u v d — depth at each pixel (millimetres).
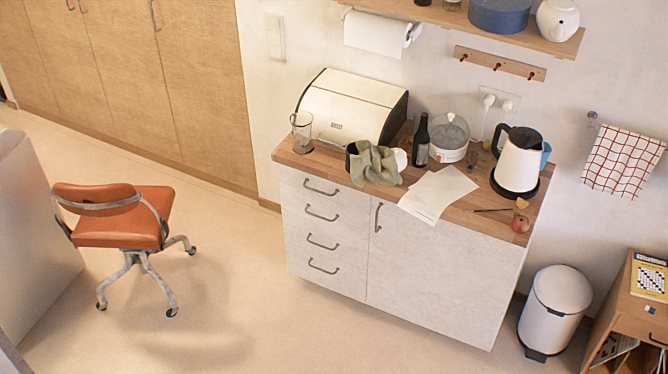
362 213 2317
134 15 2821
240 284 2913
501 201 2101
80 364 2580
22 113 3954
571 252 2478
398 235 2300
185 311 2798
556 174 2270
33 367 2561
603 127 1968
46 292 2711
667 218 2142
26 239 2506
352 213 2345
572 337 2657
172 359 2610
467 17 1883
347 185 2209
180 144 3311
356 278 2609
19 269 2507
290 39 2471
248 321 2758
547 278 2439
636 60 1836
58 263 2746
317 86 2357
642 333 2103
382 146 2203
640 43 1795
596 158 2055
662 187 2074
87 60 3234
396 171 2154
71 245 2805
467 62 2151
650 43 1778
